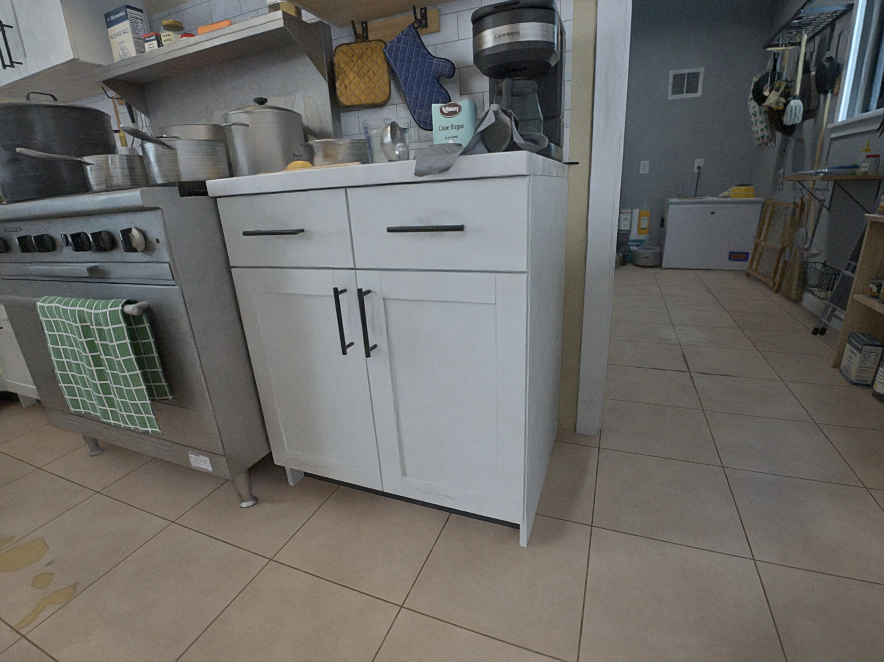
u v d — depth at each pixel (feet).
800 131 10.007
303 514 3.901
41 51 4.780
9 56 4.841
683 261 13.564
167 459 3.946
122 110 6.017
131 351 3.179
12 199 3.802
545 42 3.019
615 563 3.208
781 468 4.119
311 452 3.861
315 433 3.753
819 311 8.454
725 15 12.644
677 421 5.069
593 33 3.644
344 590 3.111
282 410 3.819
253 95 4.771
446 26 4.064
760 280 11.730
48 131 3.702
